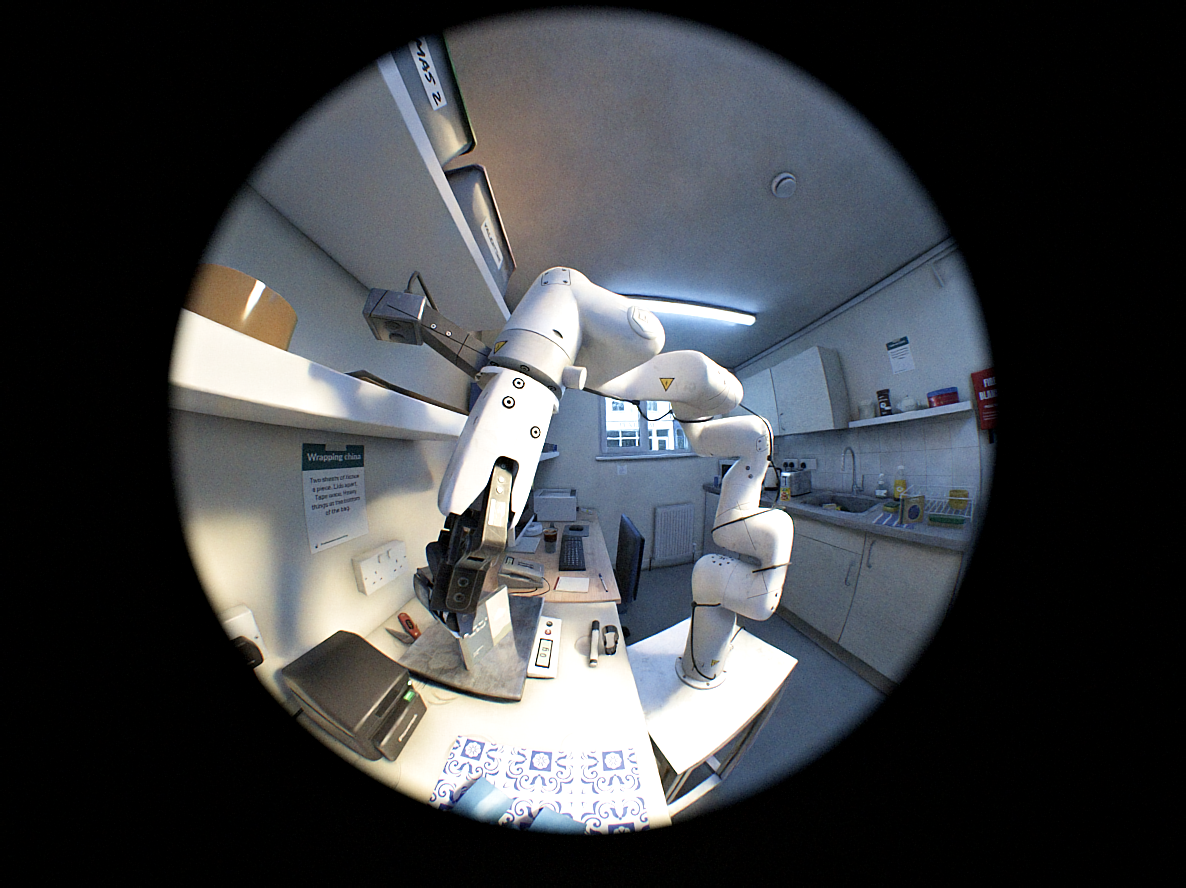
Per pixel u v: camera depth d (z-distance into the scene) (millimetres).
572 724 150
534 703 185
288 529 152
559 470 2106
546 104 252
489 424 113
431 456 613
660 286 1102
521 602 438
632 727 139
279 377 64
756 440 328
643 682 265
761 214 520
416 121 83
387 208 172
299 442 199
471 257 317
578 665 276
